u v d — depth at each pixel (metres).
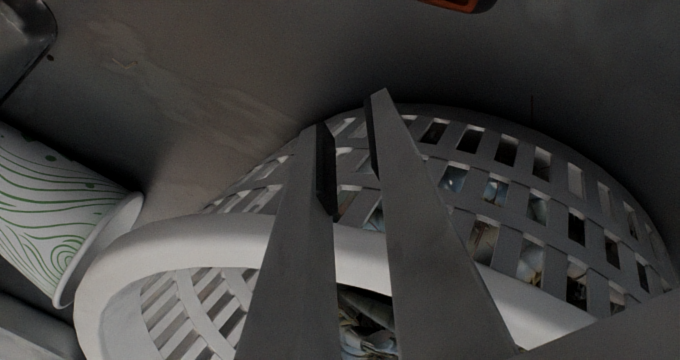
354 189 0.291
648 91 0.306
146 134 0.448
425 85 0.345
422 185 0.130
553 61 0.312
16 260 0.457
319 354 0.114
